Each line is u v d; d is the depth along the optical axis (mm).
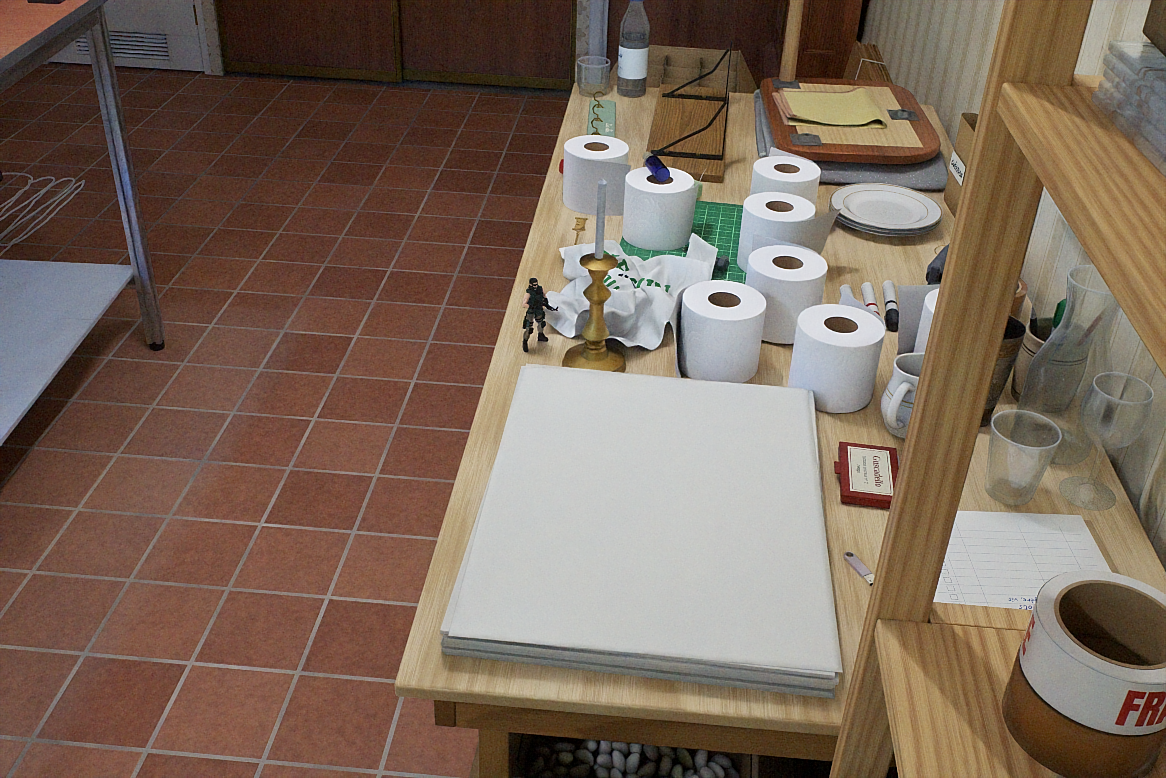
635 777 1824
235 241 3584
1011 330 1459
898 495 838
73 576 2301
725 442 1389
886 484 1358
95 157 4104
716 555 1214
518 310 1705
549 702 1084
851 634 1167
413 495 2559
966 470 810
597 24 4648
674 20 4656
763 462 1357
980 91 2251
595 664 1106
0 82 2172
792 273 1607
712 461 1355
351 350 3066
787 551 1224
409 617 2240
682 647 1101
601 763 1856
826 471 1398
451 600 1144
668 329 1674
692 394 1475
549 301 1664
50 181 3914
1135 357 1438
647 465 1344
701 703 1083
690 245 1813
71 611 2220
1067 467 1423
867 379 1489
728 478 1328
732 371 1539
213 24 4789
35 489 2527
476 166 4166
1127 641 801
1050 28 645
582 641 1103
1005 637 876
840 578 1237
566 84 4858
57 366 2522
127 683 2074
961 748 785
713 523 1259
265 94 4726
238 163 4107
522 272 1808
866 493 1343
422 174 4085
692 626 1125
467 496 1331
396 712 2042
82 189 3869
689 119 2370
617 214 1997
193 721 2008
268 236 3622
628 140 2307
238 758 1946
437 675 1100
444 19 4758
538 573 1181
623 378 1501
